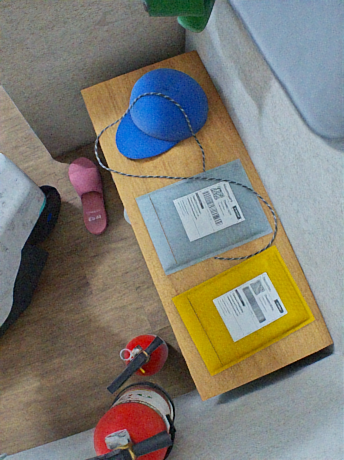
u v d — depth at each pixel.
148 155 1.038
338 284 0.813
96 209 1.466
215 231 0.980
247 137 1.019
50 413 1.342
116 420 0.585
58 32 0.958
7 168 1.129
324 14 0.152
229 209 0.991
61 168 1.529
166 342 1.392
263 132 0.902
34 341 1.396
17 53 0.966
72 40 1.005
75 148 1.538
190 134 1.050
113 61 1.151
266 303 0.943
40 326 1.407
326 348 1.022
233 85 0.963
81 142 1.514
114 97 1.091
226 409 0.890
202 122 1.048
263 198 1.027
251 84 0.855
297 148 0.767
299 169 0.795
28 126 1.569
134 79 1.103
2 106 1.591
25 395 1.355
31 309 1.419
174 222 0.987
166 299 0.977
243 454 0.557
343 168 0.630
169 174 1.043
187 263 0.990
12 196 1.111
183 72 1.105
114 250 1.461
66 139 1.451
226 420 0.793
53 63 1.057
